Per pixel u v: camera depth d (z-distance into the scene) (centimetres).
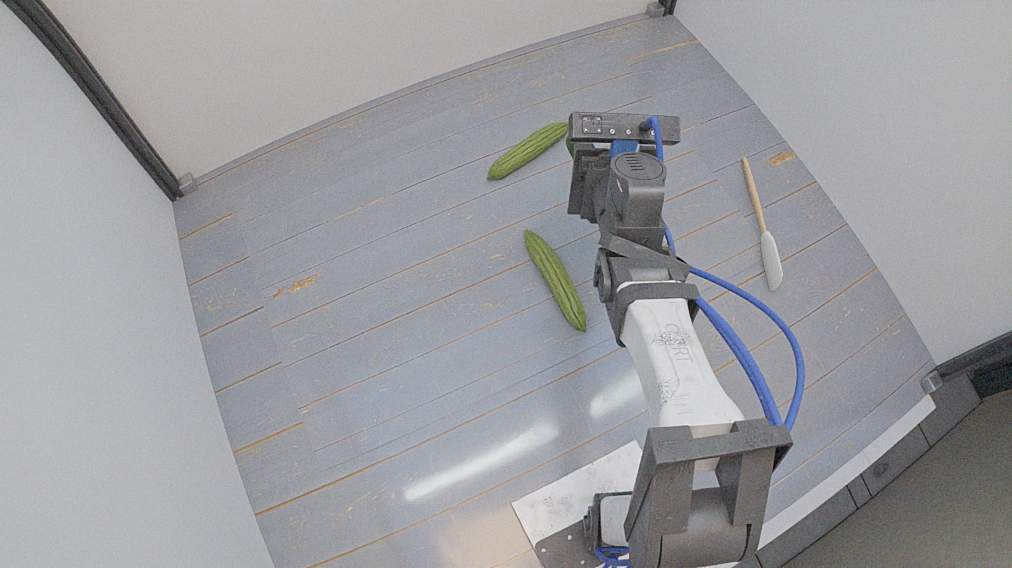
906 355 85.6
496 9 100.0
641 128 59.6
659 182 53.4
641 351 47.7
